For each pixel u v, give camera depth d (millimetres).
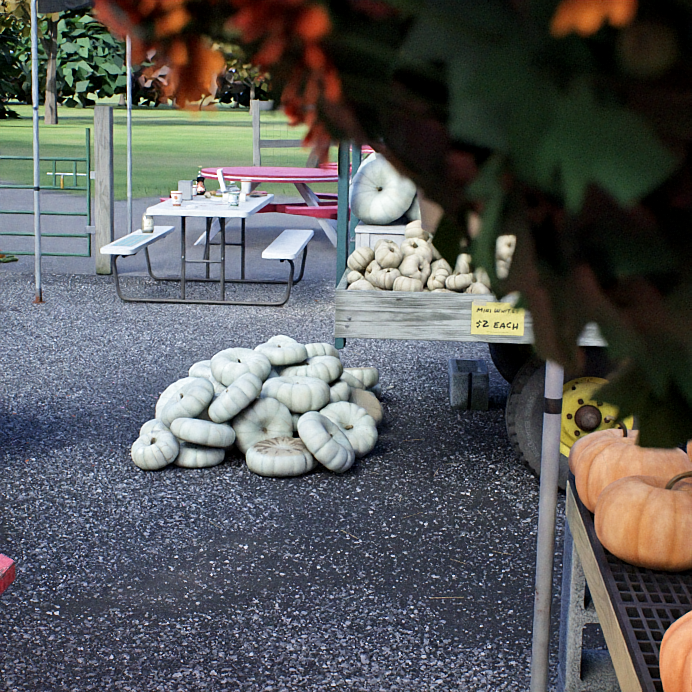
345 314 5323
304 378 6352
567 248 379
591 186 332
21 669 3875
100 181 11954
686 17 297
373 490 5711
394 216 6032
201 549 4914
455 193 516
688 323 376
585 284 380
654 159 308
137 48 357
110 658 3964
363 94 402
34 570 4665
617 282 569
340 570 4743
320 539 5068
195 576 4652
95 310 10140
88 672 3868
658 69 261
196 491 5628
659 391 418
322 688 3793
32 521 5200
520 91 330
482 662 3995
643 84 308
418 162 420
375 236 5925
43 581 4562
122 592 4489
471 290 5345
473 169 484
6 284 11400
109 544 4958
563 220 381
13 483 5692
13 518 5215
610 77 319
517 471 6052
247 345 8883
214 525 5203
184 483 5749
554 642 4158
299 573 4704
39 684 3768
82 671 3872
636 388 481
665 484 2773
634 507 2649
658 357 413
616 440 3045
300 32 325
